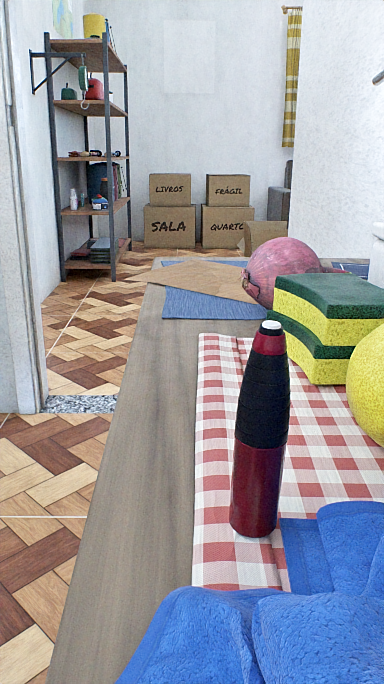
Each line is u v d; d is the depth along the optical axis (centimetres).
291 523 21.0
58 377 215.9
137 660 14.3
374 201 99.3
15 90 152.7
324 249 129.5
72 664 15.3
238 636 12.8
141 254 475.4
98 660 15.4
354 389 24.6
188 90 497.3
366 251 103.7
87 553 19.7
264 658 11.5
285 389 18.0
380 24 93.9
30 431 174.0
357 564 18.0
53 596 108.9
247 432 18.5
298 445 27.1
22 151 164.6
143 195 531.1
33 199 301.9
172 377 35.3
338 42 115.8
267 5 473.0
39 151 313.3
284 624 10.3
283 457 19.1
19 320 172.5
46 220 331.8
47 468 153.8
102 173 397.2
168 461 25.7
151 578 18.6
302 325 36.3
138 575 18.7
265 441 18.3
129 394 32.7
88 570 18.9
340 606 10.5
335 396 32.6
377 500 22.8
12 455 160.0
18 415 184.4
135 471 24.9
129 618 16.9
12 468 153.4
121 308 311.6
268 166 524.0
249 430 18.4
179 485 23.9
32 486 145.3
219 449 25.9
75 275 392.8
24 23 277.9
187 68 490.5
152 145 514.3
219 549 19.5
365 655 9.5
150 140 512.6
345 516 20.2
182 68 490.4
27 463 156.0
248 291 46.7
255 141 515.3
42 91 317.7
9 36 147.3
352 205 110.5
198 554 19.4
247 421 18.4
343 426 28.9
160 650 14.4
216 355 38.1
